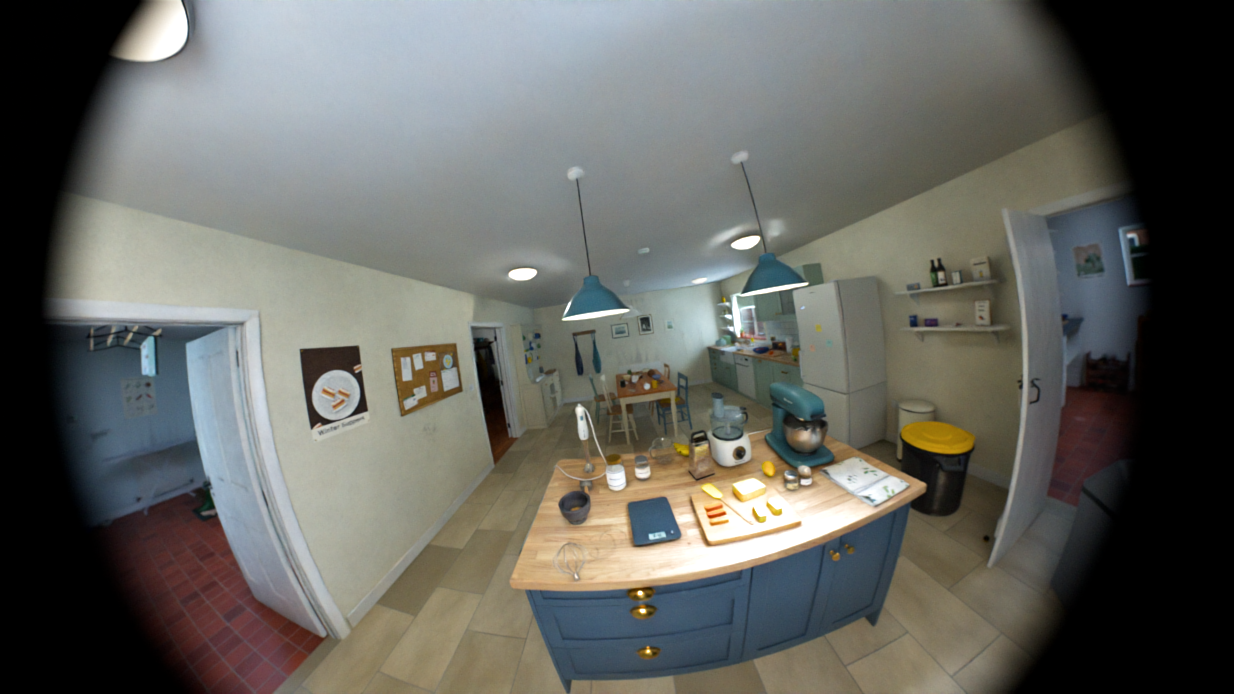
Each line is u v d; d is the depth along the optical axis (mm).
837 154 902
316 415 1010
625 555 652
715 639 561
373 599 911
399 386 1698
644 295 5581
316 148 507
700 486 938
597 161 957
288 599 607
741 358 3904
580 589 563
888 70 412
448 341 2465
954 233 1014
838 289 1825
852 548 517
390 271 1711
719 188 1271
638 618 561
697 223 1787
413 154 696
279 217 703
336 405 1152
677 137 846
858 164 962
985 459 796
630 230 1794
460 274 2185
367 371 1434
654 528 736
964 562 475
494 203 1146
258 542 627
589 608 597
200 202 405
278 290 880
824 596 539
